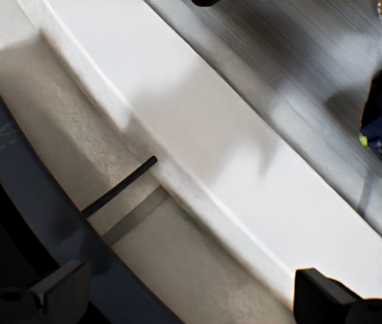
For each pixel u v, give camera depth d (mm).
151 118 214
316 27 307
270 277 178
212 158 210
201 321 161
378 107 219
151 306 103
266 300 185
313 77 328
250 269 190
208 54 374
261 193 203
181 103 235
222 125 235
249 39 370
